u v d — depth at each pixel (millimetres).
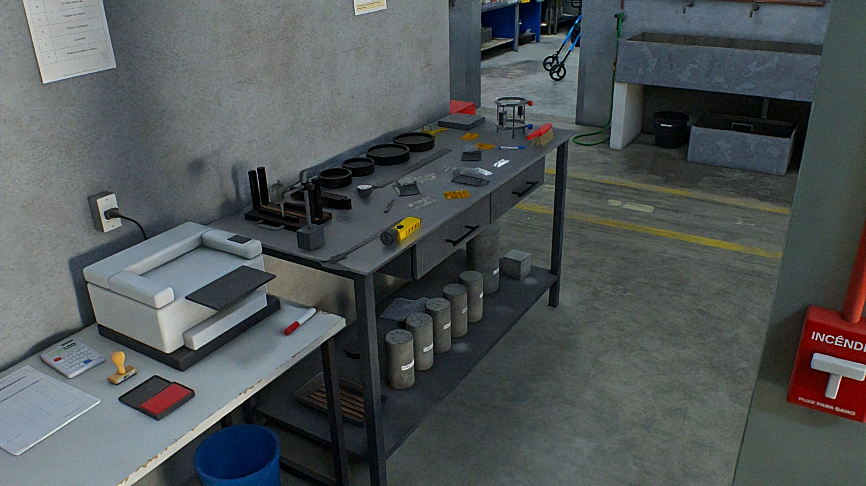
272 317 1921
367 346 2013
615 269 3761
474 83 6899
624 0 5775
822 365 769
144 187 1983
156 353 1720
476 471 2403
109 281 1712
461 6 6584
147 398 1571
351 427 2358
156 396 1581
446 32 3220
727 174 5104
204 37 2054
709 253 3911
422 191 2421
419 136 2956
